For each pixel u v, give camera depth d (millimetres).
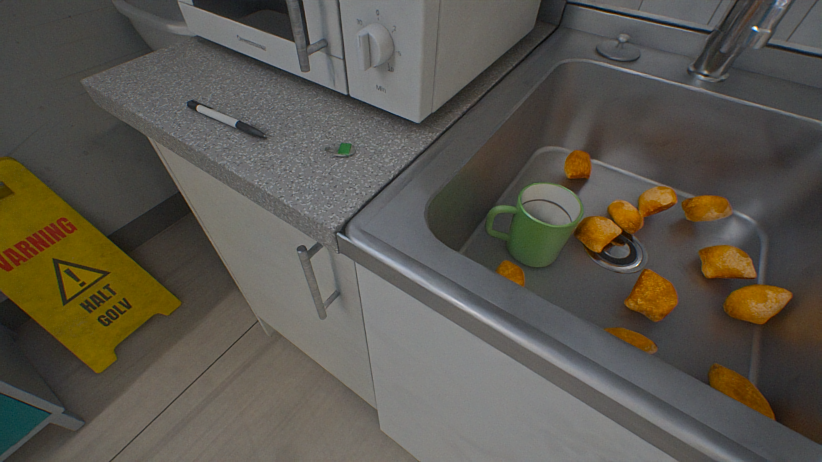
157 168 1415
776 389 391
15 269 948
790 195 536
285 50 507
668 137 593
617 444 327
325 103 506
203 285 1375
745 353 447
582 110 646
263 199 411
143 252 1473
